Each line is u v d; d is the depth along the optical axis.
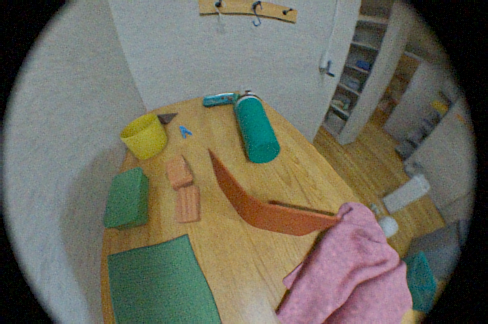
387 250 0.116
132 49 0.310
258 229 0.199
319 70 0.636
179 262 0.159
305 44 0.487
